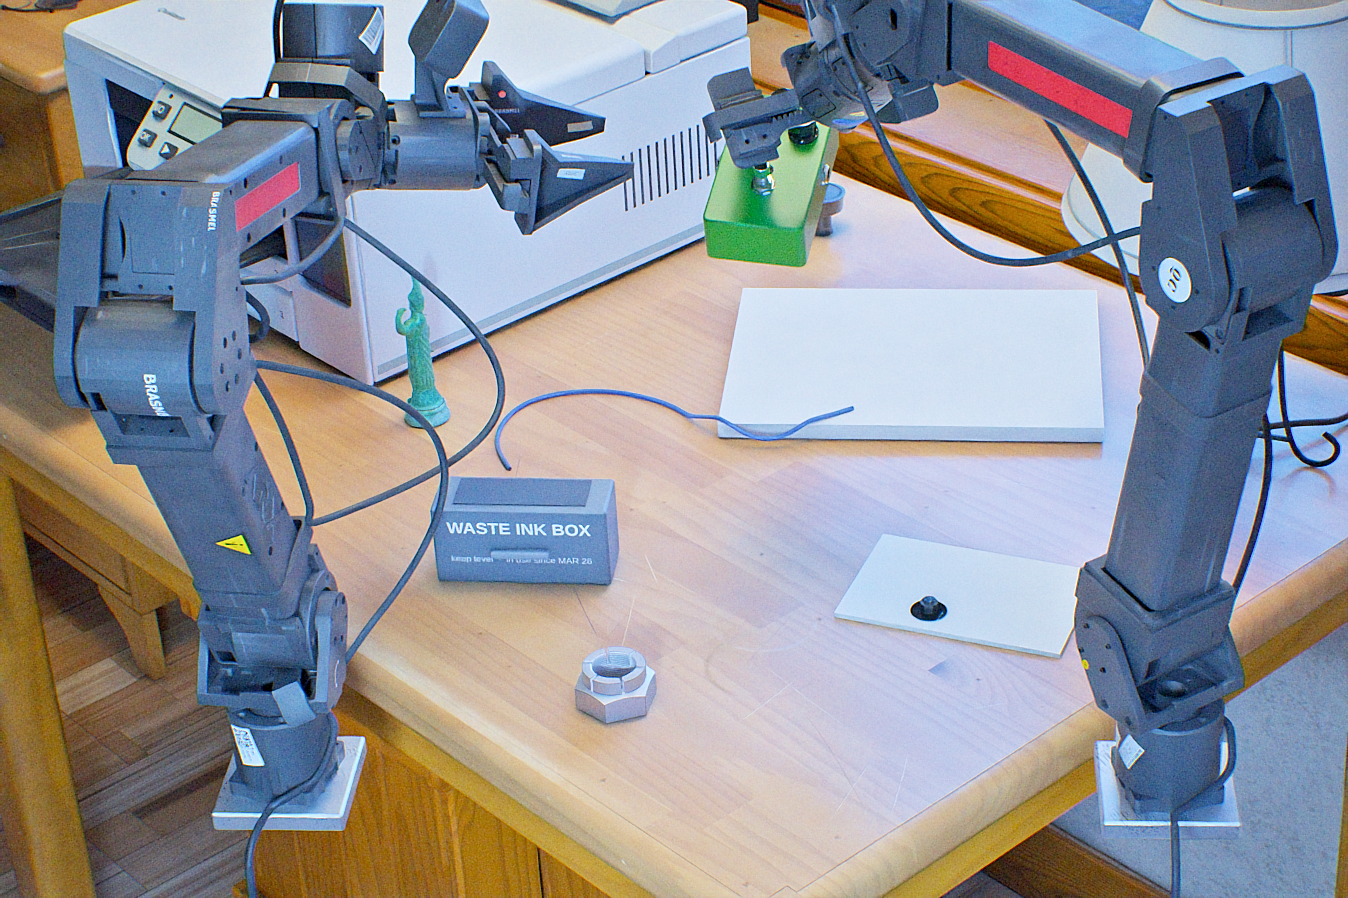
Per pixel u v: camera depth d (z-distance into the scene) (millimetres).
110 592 3038
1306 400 1989
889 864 1571
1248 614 1759
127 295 2032
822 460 1950
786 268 2215
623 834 1597
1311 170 1360
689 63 2172
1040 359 2034
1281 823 2349
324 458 1988
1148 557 1486
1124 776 1571
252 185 1445
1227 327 1361
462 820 2248
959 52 1482
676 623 1780
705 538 1868
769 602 1796
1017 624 1754
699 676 1727
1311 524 1845
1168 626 1500
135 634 3030
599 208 2164
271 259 2105
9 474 2185
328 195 1570
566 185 1677
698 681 1723
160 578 2037
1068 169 2286
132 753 2927
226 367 1371
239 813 1608
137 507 1946
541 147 1633
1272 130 1380
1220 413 1410
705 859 1570
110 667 3070
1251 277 1347
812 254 2235
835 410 1984
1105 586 1521
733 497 1912
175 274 1354
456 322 2104
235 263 1376
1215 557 1498
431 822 2269
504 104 1731
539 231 2128
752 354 2064
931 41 1494
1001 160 2308
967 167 2314
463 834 2255
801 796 1616
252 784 1611
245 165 1441
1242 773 2362
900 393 2001
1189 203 1332
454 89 1762
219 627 1561
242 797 1621
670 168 2202
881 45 1525
